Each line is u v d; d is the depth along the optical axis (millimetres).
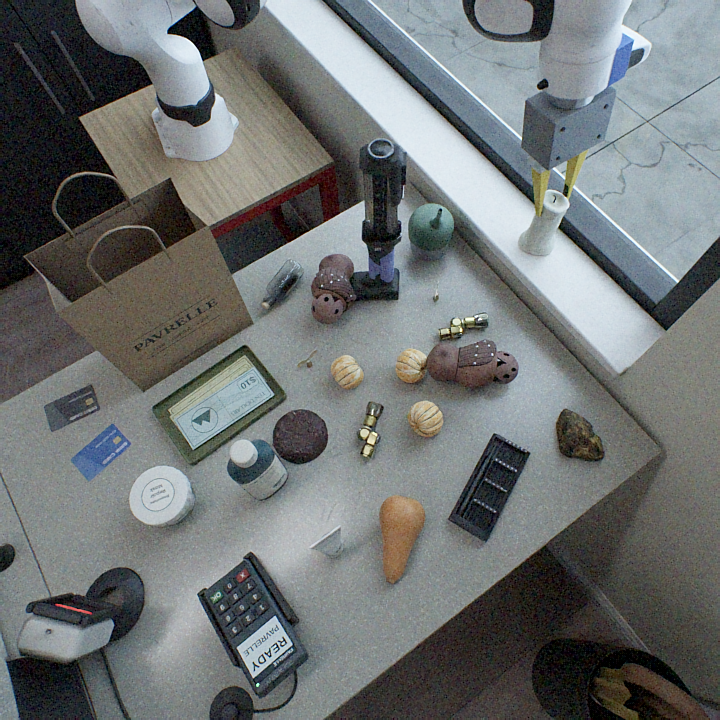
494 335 990
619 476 884
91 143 1816
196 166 1281
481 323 975
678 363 783
